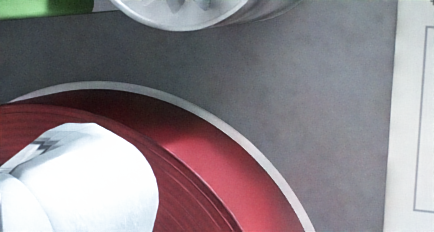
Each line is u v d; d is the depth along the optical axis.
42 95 0.339
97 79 0.335
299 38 0.315
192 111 0.325
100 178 0.104
